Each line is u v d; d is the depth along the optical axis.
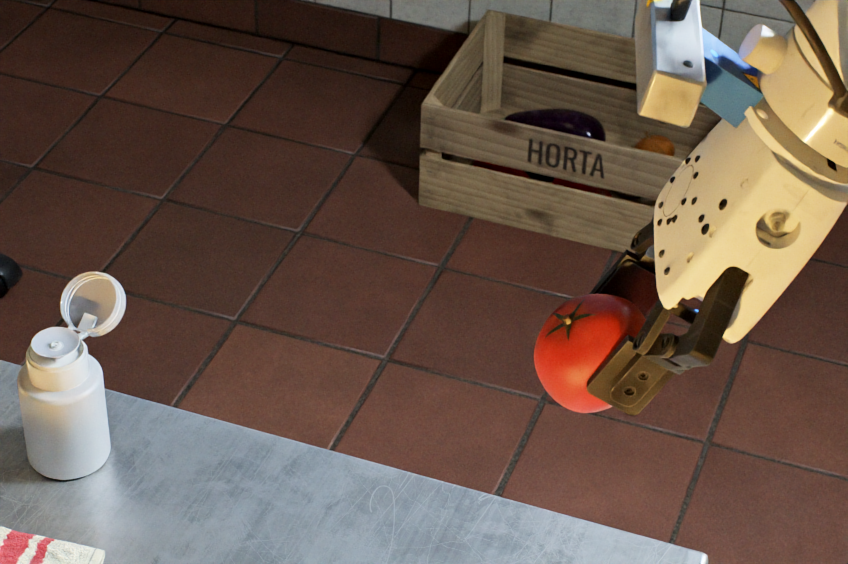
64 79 3.421
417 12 3.403
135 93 3.388
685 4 0.861
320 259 3.006
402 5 3.406
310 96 3.395
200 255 3.006
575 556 1.282
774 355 2.841
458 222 3.095
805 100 0.846
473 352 2.829
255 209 3.111
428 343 2.844
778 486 2.613
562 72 3.368
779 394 2.770
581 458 2.649
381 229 3.074
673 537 2.533
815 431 2.706
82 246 3.018
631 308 0.966
